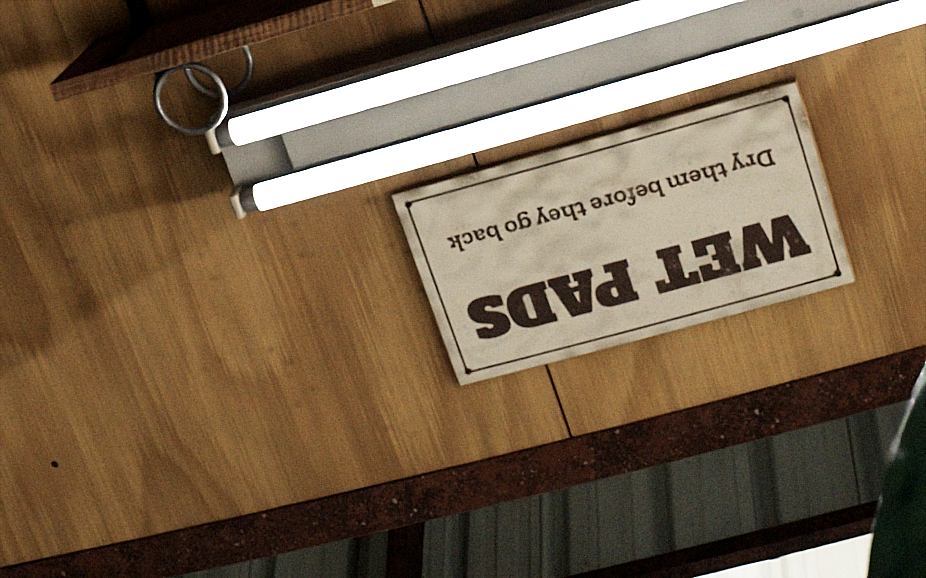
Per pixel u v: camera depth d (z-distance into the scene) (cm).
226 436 255.8
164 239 250.4
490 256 243.1
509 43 226.5
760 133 234.5
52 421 259.1
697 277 239.8
